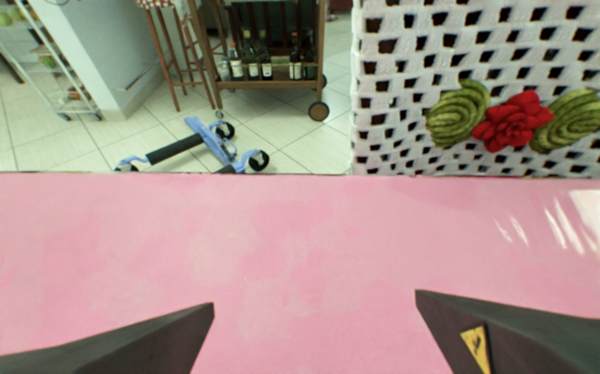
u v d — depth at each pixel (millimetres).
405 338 192
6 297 221
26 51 2648
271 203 272
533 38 282
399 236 247
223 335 197
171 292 220
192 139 1491
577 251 233
